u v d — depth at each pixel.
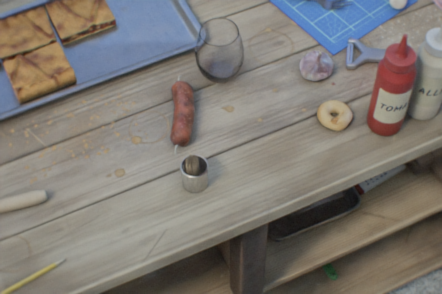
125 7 1.507
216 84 1.405
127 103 1.383
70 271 1.204
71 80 1.386
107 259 1.216
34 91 1.366
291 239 1.662
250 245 1.382
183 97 1.345
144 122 1.360
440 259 2.031
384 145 1.332
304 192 1.282
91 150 1.328
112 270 1.206
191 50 1.449
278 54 1.443
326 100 1.385
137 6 1.508
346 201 1.710
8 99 1.385
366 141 1.337
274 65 1.429
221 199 1.275
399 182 1.738
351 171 1.304
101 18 1.457
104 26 1.467
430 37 1.234
